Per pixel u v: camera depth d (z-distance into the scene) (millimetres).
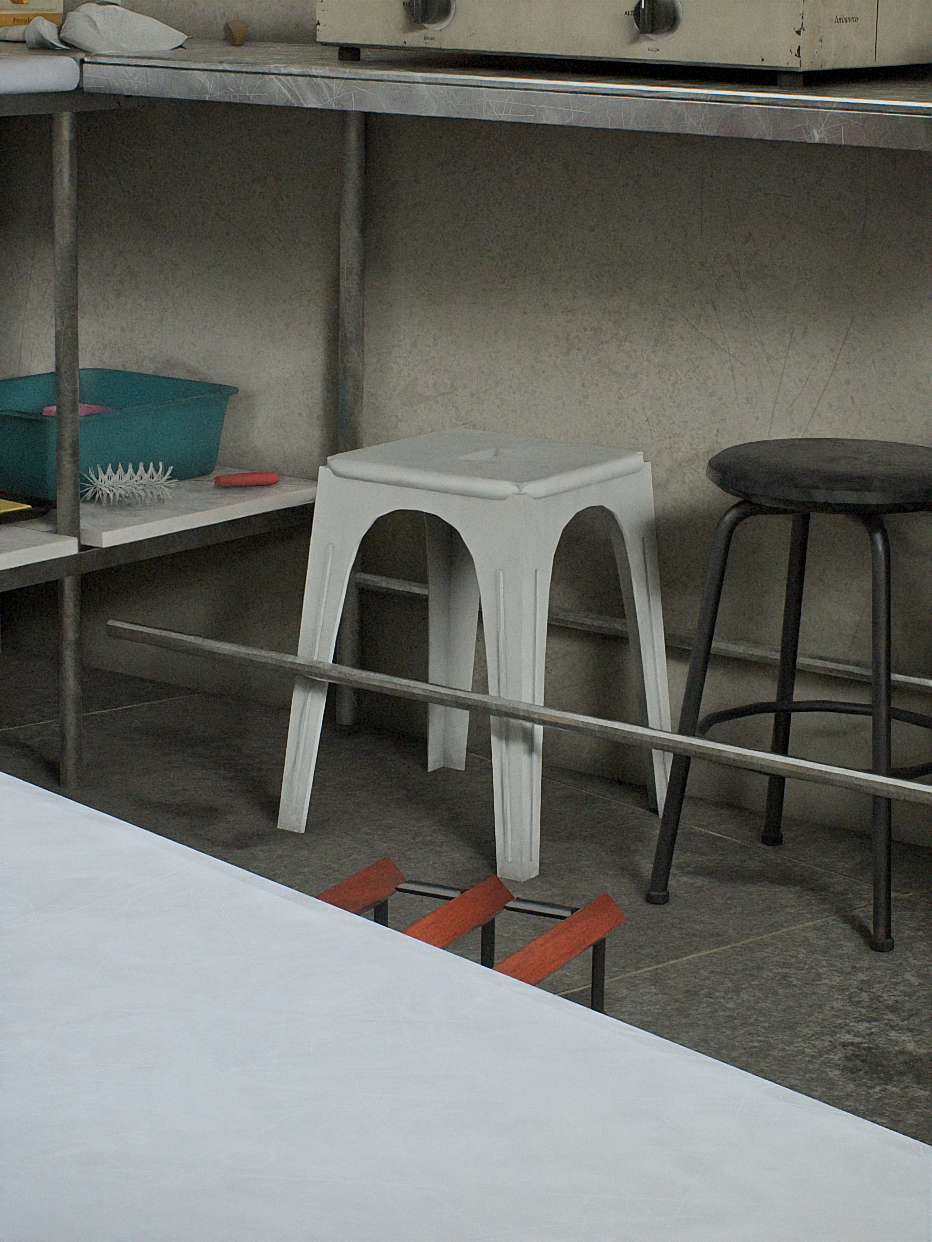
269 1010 547
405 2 3509
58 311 3770
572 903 3489
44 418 3963
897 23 3371
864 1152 489
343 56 3594
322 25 3586
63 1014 543
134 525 3879
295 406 4200
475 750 4108
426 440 3784
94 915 596
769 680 3818
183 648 3760
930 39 3434
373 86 3411
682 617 3879
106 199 4344
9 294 4489
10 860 629
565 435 3940
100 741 4119
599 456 3696
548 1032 539
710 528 3832
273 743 4124
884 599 3313
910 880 3594
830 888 3559
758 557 3797
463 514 3557
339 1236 455
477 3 3450
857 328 3661
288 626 4274
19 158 4431
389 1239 454
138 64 3611
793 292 3705
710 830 3773
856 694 3746
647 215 3810
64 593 3846
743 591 3819
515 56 3763
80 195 4372
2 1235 453
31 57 3642
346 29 3566
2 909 598
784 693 3649
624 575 3797
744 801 3870
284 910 601
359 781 3955
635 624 3806
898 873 3619
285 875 3570
